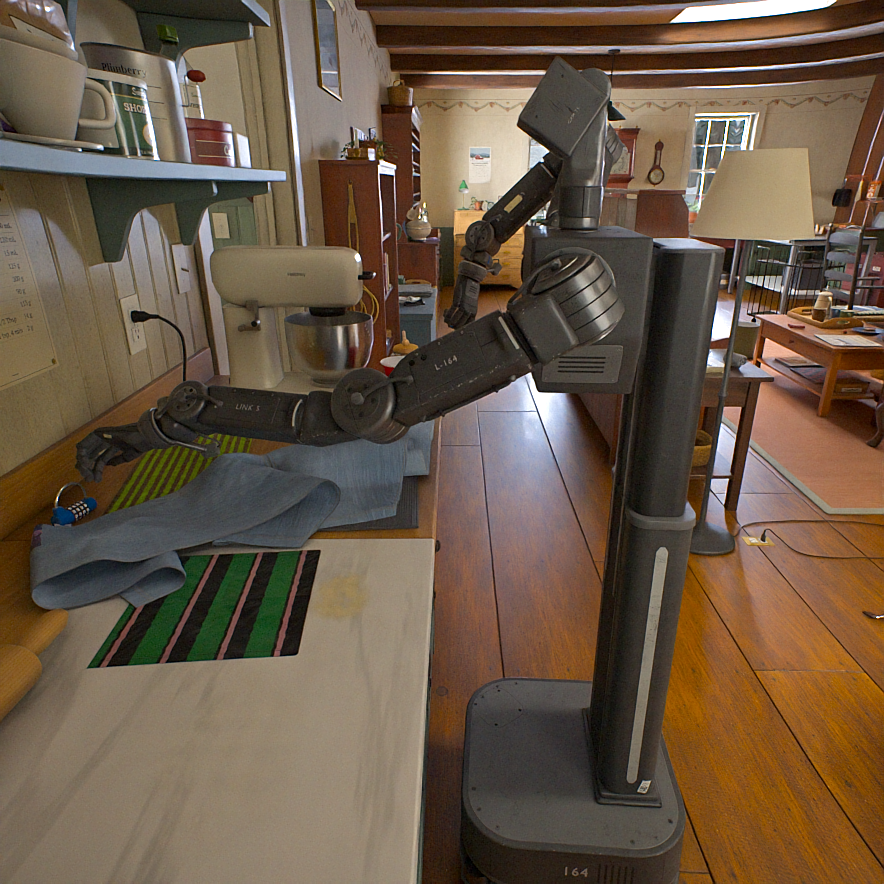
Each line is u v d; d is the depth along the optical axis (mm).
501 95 8558
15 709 642
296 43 2729
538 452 3586
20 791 563
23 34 721
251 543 907
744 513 2932
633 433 1059
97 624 756
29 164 630
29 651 648
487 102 8587
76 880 496
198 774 566
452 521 2844
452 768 1649
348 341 1431
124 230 1200
